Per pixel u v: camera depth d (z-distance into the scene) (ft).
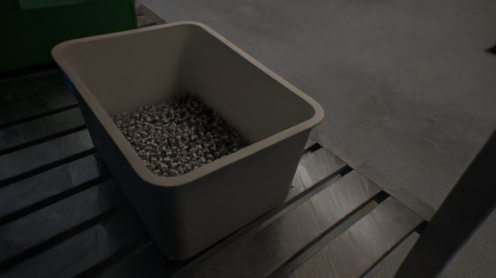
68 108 2.025
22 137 1.790
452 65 4.356
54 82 2.176
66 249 1.347
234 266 1.336
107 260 1.335
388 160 2.960
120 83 1.762
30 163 1.662
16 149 1.758
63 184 1.580
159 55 1.811
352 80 3.942
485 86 4.011
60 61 1.419
